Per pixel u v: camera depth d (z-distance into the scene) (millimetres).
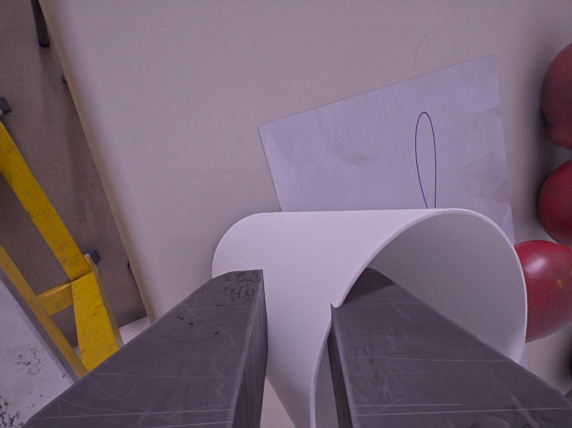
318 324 96
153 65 178
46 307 635
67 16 160
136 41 173
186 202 193
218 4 190
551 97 313
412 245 161
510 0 302
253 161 209
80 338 446
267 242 151
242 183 207
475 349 75
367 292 100
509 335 141
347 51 231
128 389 70
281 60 210
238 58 198
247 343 81
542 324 273
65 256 641
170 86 183
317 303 100
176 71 184
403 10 249
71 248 644
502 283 139
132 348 82
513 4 305
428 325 84
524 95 327
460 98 286
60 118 790
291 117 217
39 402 165
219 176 200
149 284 191
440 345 77
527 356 380
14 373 159
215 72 193
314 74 222
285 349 108
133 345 84
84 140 817
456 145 290
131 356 80
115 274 879
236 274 117
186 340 84
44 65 767
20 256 784
